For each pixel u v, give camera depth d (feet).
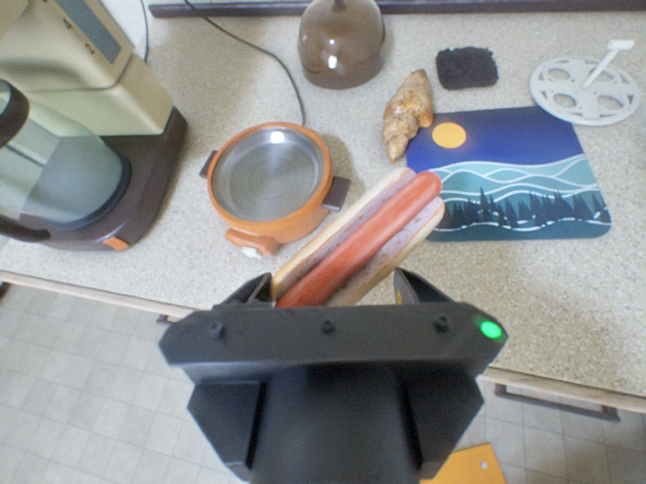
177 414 3.500
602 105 1.208
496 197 1.087
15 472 3.463
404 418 0.305
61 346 4.028
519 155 1.146
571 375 0.847
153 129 1.226
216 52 1.677
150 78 1.171
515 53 1.386
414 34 1.529
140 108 1.132
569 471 2.860
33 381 3.879
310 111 1.398
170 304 1.094
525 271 0.980
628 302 0.905
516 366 0.873
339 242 0.555
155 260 1.173
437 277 1.008
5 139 0.822
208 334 0.290
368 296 1.010
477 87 1.330
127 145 1.273
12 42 0.878
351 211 0.533
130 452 3.399
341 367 0.306
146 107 1.156
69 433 3.564
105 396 3.687
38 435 3.598
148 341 3.905
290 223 0.955
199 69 1.633
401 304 0.308
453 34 1.492
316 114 1.386
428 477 0.316
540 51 1.372
